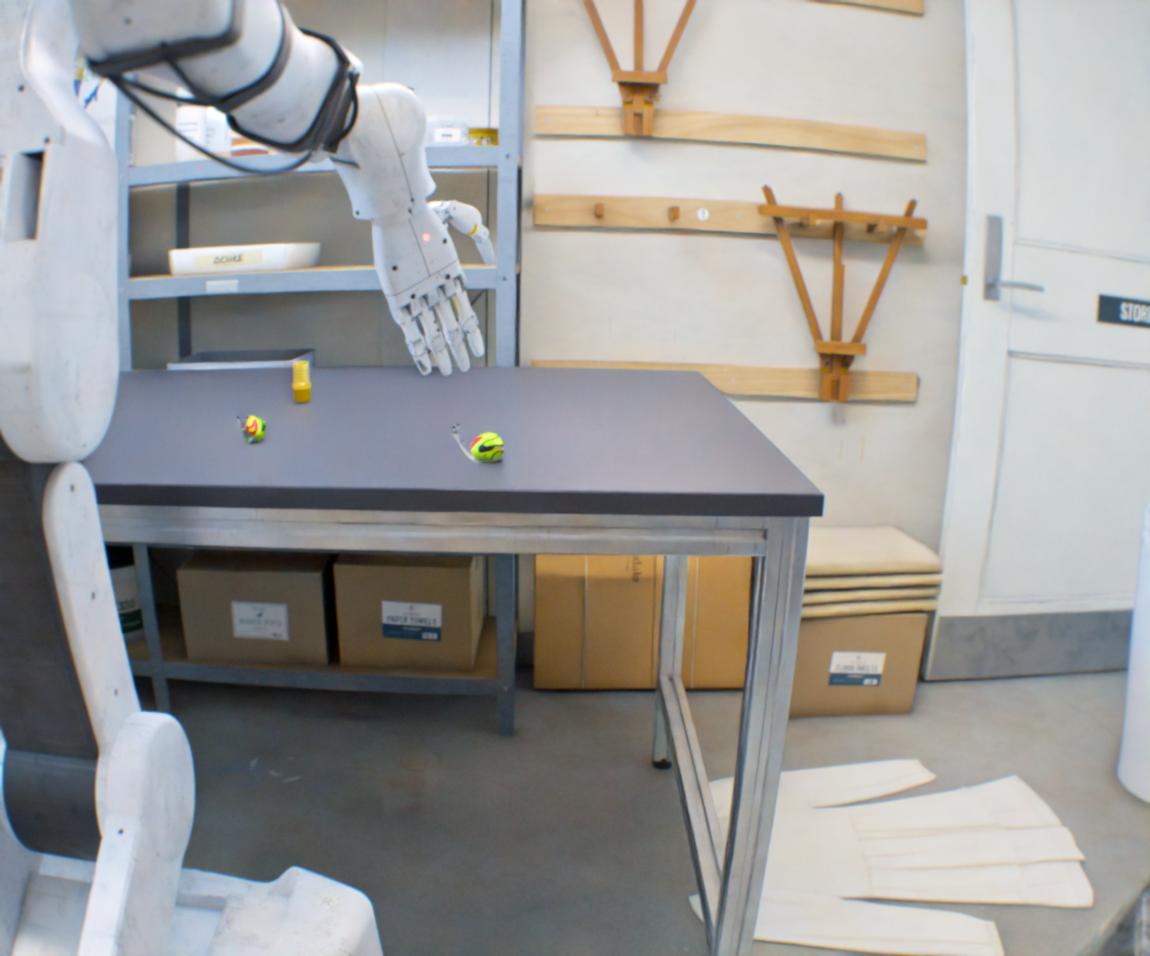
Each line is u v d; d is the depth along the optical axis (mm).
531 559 2323
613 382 1564
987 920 1355
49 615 677
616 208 2088
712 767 1905
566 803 1773
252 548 1913
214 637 1990
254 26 478
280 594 1974
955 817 1654
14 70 555
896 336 2187
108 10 401
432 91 2026
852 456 2265
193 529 912
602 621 2220
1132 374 2052
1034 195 1947
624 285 2152
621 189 2094
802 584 929
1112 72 1851
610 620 2220
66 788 721
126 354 1797
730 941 1053
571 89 2030
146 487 888
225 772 1807
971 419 2081
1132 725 1665
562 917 1434
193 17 411
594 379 1593
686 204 2086
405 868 1548
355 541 914
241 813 1669
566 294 2157
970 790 1746
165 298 2138
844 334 2185
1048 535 2166
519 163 1938
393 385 1504
